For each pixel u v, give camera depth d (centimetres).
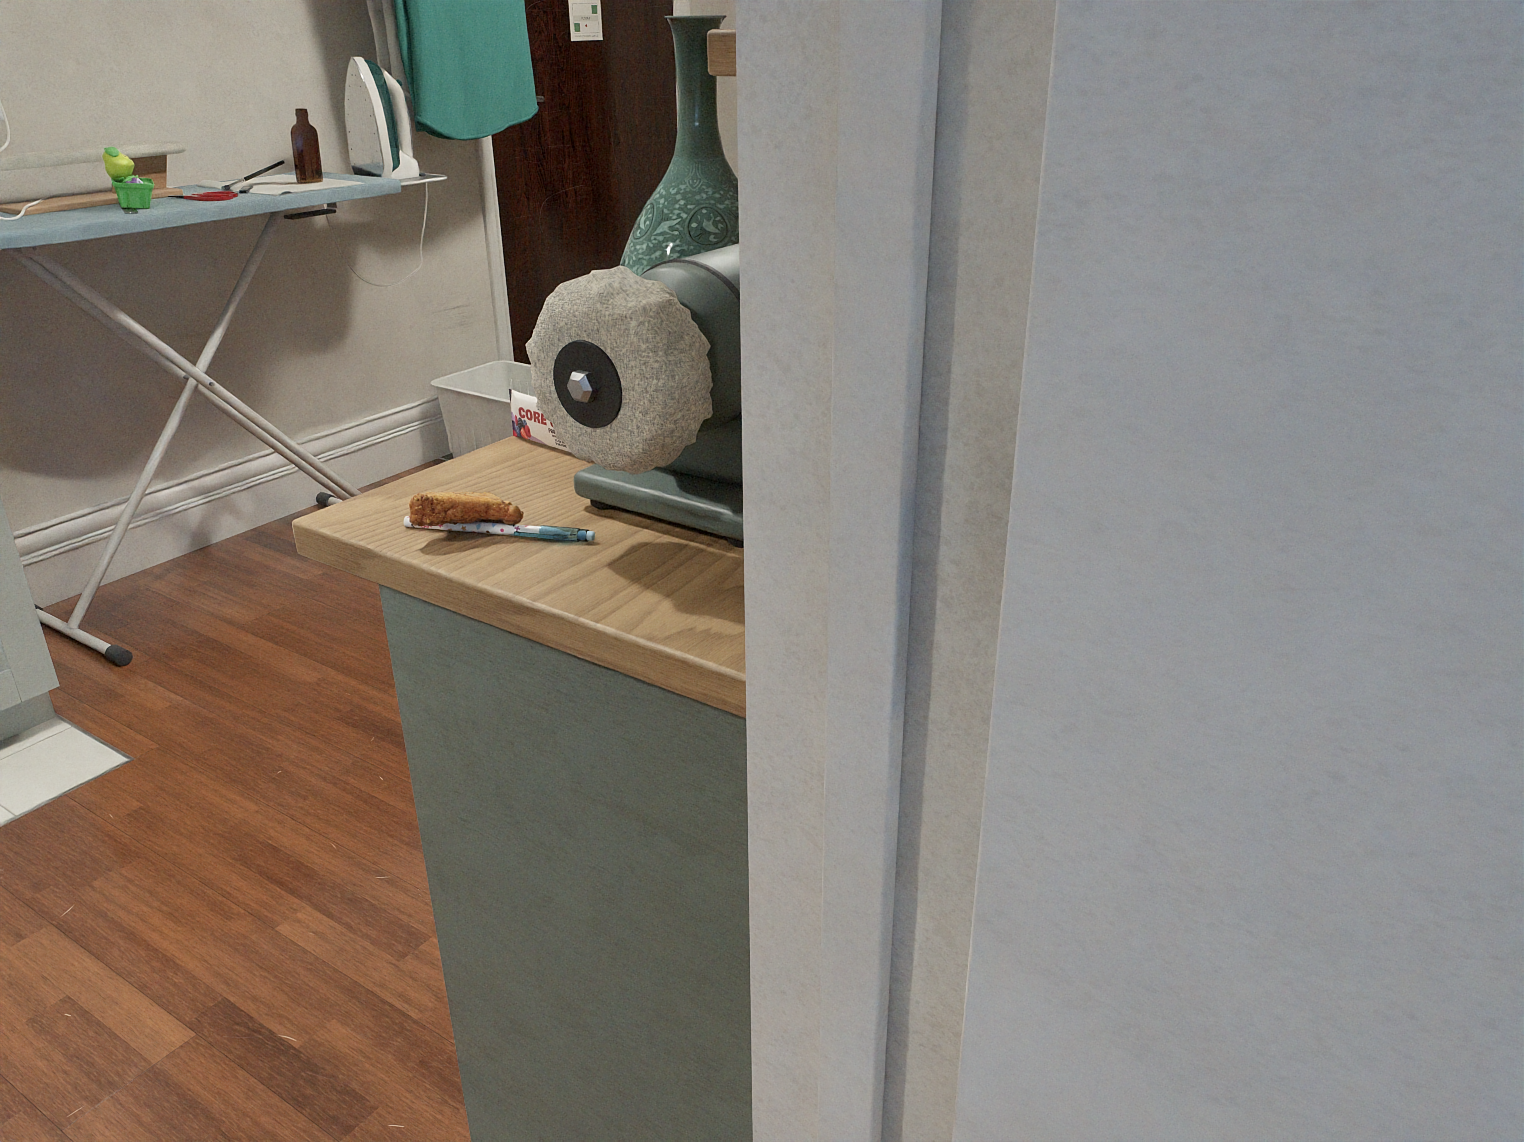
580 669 77.6
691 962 82.5
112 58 255.3
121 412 275.4
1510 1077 34.6
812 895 54.8
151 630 258.8
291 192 256.1
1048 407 34.6
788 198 42.0
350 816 197.9
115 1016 158.7
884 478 42.5
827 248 41.8
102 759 213.7
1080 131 31.2
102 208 237.9
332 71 299.8
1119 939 40.4
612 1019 91.1
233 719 225.6
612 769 79.6
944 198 38.6
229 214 243.0
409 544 84.8
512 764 86.2
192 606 269.2
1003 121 36.6
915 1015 53.8
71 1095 147.1
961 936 50.3
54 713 226.5
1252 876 36.8
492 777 88.3
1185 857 37.8
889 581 44.1
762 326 44.6
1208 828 37.0
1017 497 36.3
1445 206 27.5
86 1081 149.0
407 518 87.2
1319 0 27.3
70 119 251.2
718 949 80.2
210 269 285.2
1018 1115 46.3
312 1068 150.5
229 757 214.1
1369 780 33.6
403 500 92.5
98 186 259.2
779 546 48.1
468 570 80.7
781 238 42.7
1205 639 34.7
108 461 275.6
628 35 385.8
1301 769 34.6
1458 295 28.0
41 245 224.2
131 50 258.2
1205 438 32.5
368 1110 144.7
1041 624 37.5
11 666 211.2
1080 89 30.9
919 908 51.1
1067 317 33.3
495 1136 110.3
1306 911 36.2
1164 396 32.7
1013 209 37.4
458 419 343.8
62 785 206.5
